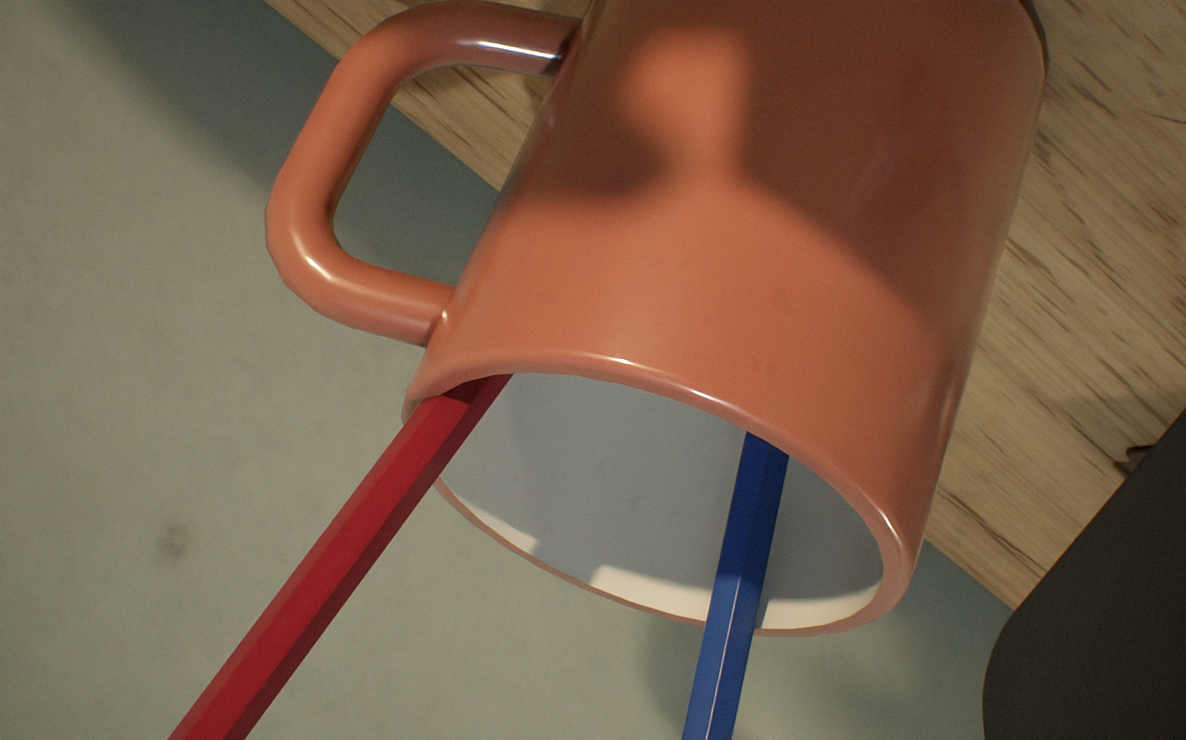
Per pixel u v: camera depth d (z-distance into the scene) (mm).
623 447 430
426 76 487
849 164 380
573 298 369
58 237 471
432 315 399
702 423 434
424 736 504
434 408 382
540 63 422
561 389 427
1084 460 523
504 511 417
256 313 495
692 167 376
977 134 396
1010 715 112
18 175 468
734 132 379
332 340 504
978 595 606
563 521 423
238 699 358
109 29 484
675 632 547
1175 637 102
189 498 480
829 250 373
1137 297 472
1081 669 108
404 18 422
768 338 365
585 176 382
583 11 455
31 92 472
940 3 396
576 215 378
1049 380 504
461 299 386
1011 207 409
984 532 561
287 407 496
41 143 471
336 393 503
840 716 573
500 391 390
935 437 384
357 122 413
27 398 462
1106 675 106
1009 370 505
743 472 418
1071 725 107
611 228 374
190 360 484
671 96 384
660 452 431
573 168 385
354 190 513
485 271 384
